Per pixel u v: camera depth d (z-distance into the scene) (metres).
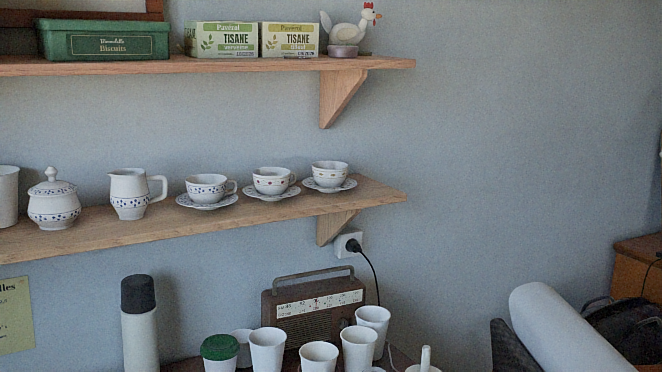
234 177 1.472
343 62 1.293
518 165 1.973
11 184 1.158
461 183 1.863
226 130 1.432
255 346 1.368
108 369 1.430
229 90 1.411
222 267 1.516
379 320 1.562
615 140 2.199
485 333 2.097
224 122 1.424
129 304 1.307
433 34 1.670
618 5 2.025
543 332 1.361
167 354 1.498
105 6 1.223
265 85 1.454
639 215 2.394
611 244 2.347
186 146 1.392
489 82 1.819
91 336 1.389
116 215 1.259
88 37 1.069
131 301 1.305
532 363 1.404
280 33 1.310
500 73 1.832
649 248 2.290
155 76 1.318
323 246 1.628
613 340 1.902
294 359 1.521
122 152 1.323
